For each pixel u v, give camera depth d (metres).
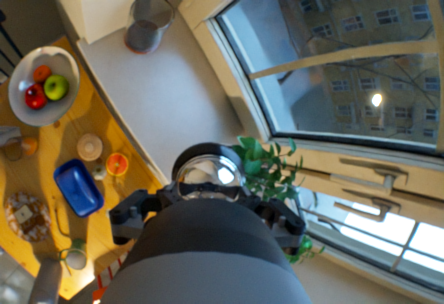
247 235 0.056
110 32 0.339
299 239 0.111
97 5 0.209
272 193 0.374
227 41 0.402
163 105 0.451
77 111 0.461
